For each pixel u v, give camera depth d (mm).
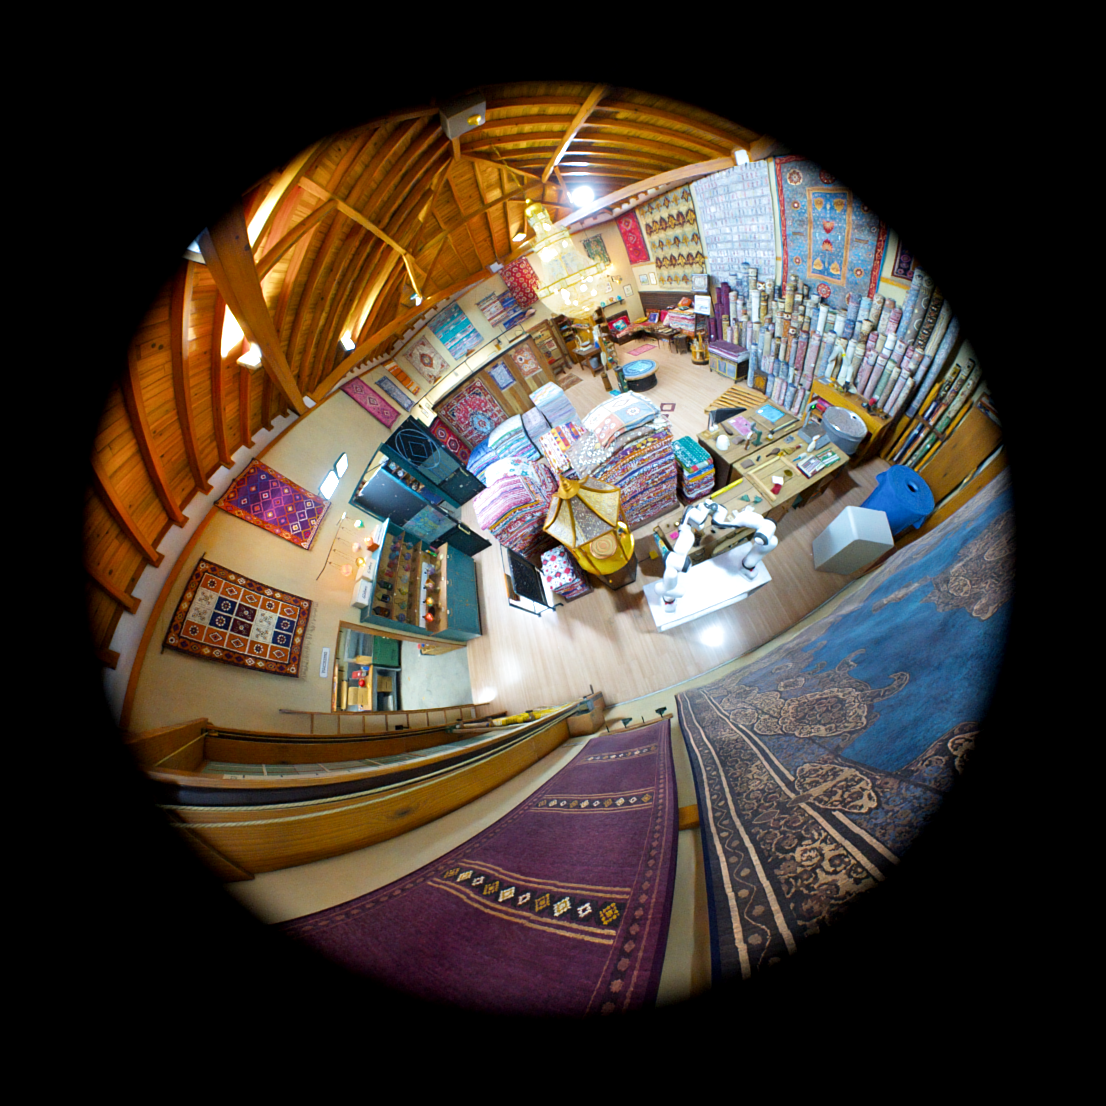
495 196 1420
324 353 1958
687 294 3414
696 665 2107
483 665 3429
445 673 3728
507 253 3483
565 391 6022
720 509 1454
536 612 3256
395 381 4911
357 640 4270
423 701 3695
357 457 3084
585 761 769
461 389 4031
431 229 1653
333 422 2711
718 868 105
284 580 1546
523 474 3290
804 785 151
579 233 3171
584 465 2171
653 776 481
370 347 2763
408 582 3240
